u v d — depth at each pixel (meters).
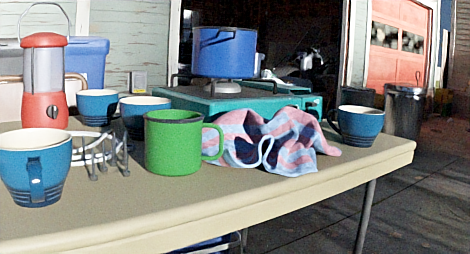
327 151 0.571
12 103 0.959
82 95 0.694
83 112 0.707
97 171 0.469
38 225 0.302
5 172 0.306
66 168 0.352
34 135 0.390
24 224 0.299
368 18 4.618
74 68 1.974
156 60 2.921
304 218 1.937
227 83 0.816
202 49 0.757
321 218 1.940
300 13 9.439
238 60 0.755
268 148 0.520
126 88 2.811
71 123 0.748
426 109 5.475
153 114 0.514
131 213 0.356
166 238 0.373
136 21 2.734
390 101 3.538
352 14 4.372
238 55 0.753
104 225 0.326
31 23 2.220
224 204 0.413
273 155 0.570
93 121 0.718
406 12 5.592
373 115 0.644
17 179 0.309
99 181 0.434
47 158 0.321
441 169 2.885
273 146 0.580
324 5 8.733
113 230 0.328
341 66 4.566
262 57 6.040
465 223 1.805
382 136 0.793
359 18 4.523
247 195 0.436
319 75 7.095
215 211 0.405
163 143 0.460
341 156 0.613
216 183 0.460
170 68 2.987
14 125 0.692
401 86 3.398
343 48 4.508
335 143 0.705
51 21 2.315
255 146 0.605
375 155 0.635
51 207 0.345
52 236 0.291
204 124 0.493
